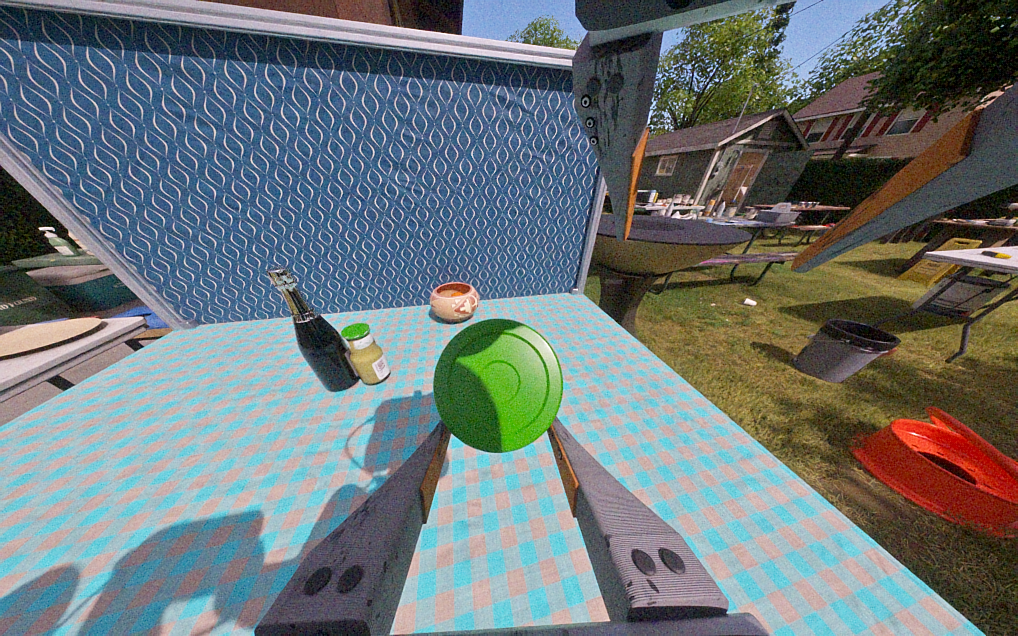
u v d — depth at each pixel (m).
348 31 0.530
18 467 0.424
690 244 0.997
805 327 2.137
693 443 0.478
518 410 0.099
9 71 0.478
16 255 2.243
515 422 0.098
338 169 0.677
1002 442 1.207
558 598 0.299
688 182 8.031
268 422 0.508
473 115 0.675
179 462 0.435
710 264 2.452
